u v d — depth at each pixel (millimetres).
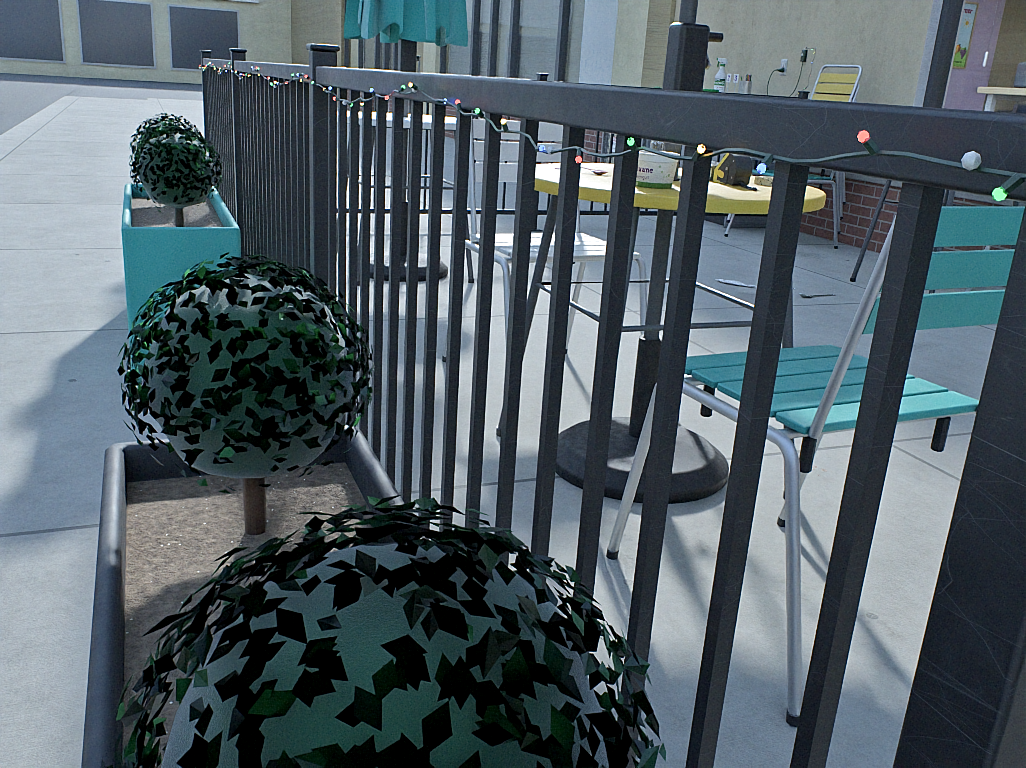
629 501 1803
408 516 500
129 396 927
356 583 384
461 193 1102
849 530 503
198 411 863
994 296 1379
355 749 339
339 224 1777
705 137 587
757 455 592
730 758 1338
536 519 925
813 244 6087
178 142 2645
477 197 7342
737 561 616
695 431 2612
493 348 3284
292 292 959
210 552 995
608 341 764
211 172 2681
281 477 1186
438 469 2251
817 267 5269
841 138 473
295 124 2273
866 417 486
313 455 977
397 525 424
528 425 2575
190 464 901
